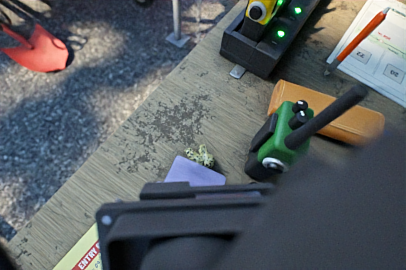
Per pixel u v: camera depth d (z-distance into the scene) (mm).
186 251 90
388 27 460
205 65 378
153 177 291
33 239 250
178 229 101
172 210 116
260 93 363
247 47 340
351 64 406
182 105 341
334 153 329
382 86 390
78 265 241
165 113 332
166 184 143
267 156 221
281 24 359
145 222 107
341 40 430
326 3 480
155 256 95
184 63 376
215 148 316
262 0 283
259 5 286
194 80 363
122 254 119
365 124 313
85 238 253
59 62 1255
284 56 403
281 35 348
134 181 287
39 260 243
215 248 94
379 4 491
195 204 116
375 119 317
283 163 214
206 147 315
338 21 458
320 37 433
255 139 259
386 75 402
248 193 133
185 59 379
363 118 316
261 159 235
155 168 296
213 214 113
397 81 398
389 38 446
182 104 341
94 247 250
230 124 334
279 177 306
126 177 288
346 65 403
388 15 477
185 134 321
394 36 450
